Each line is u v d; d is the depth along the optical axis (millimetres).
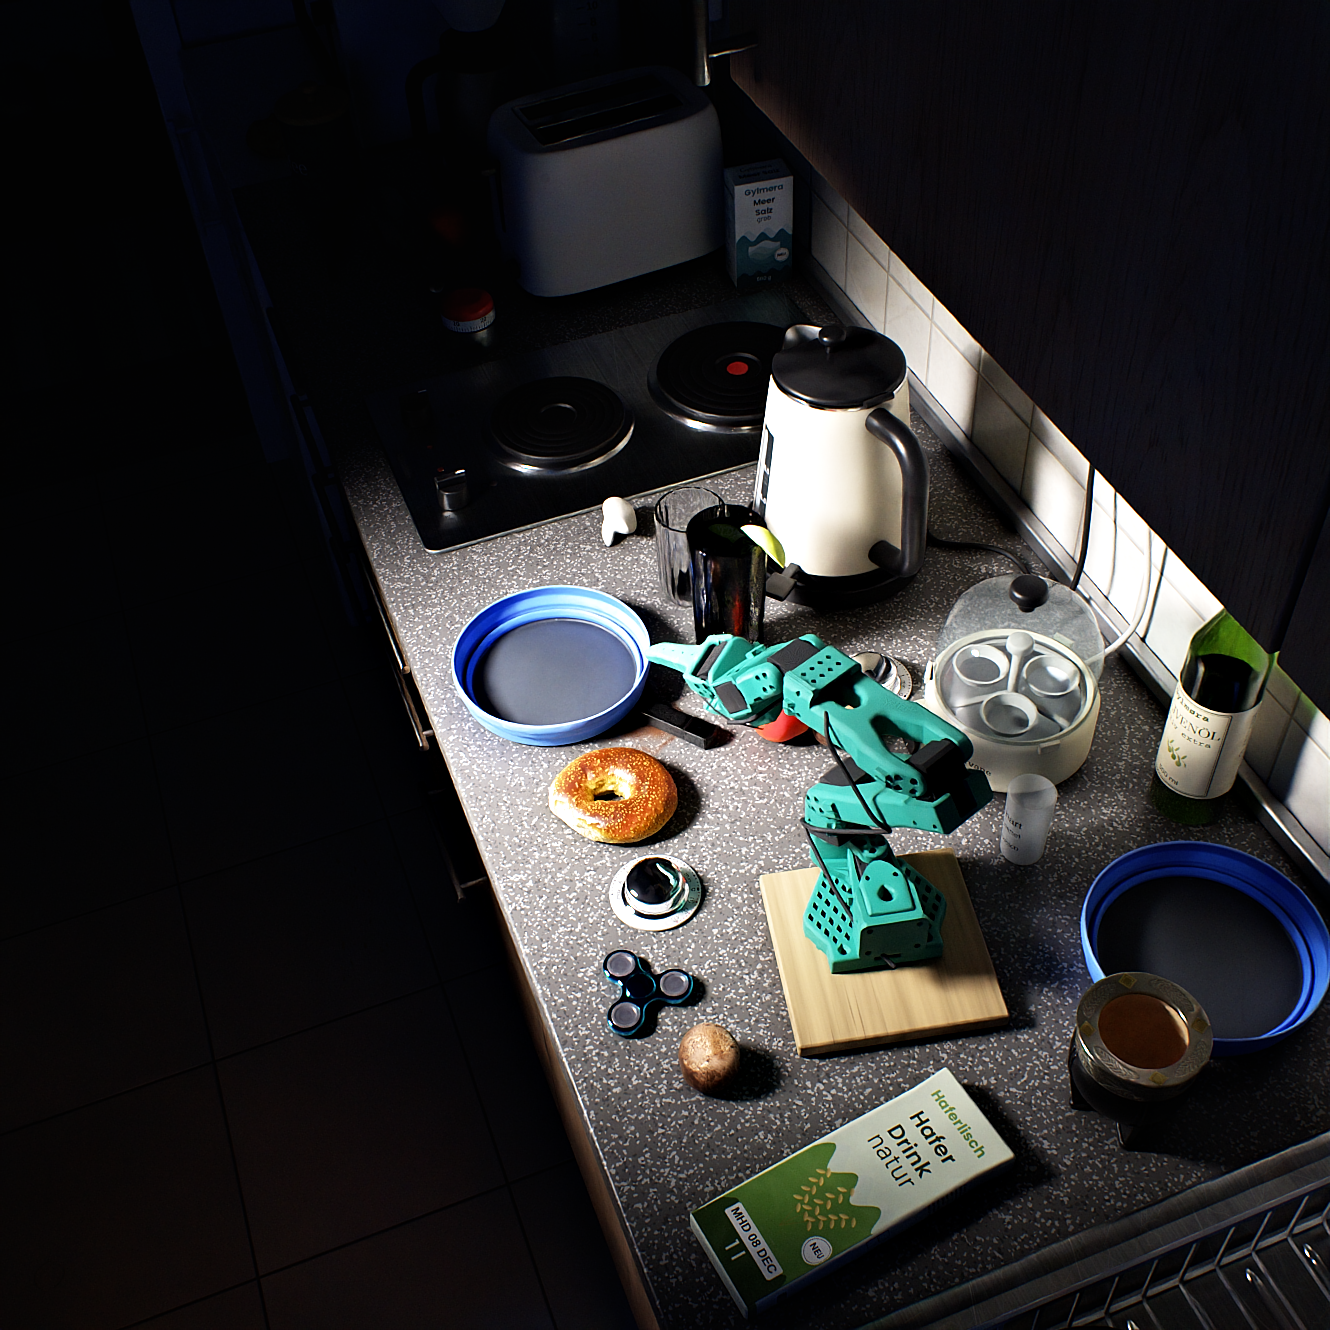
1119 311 689
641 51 2231
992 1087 1121
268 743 2601
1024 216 742
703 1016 1173
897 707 1069
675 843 1287
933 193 822
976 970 1170
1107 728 1348
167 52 2517
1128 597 1394
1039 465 1478
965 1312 1010
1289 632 641
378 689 2674
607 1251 1975
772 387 1376
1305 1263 1010
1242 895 1220
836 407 1333
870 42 839
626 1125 1115
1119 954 1188
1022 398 1471
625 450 1639
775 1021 1167
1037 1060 1134
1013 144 732
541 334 1803
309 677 2702
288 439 2811
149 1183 2070
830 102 910
